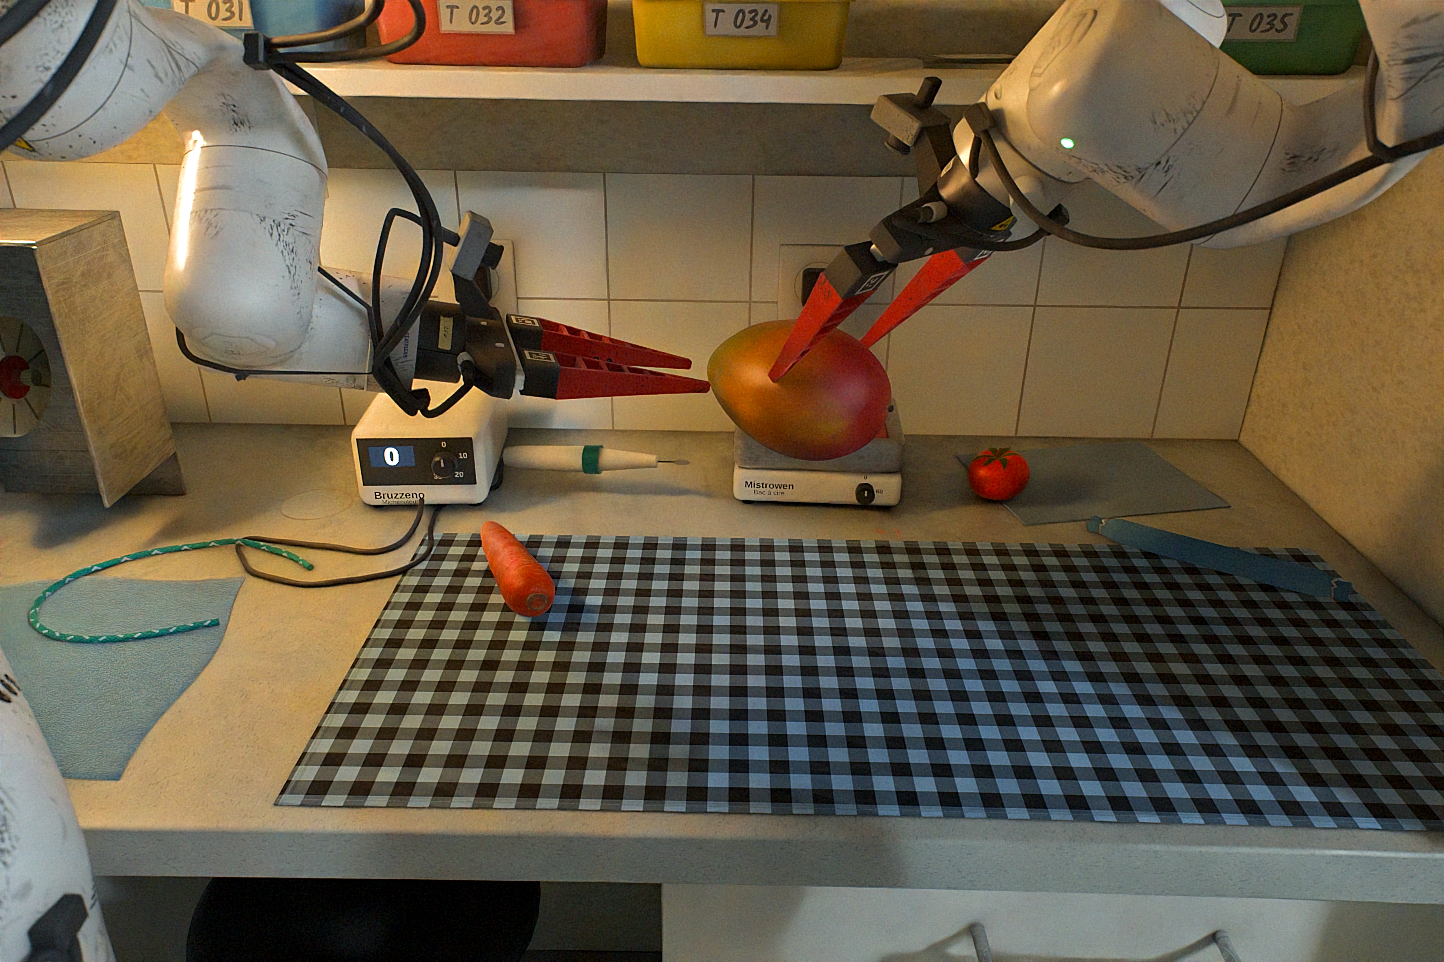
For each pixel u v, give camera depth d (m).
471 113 1.041
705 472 1.079
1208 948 0.710
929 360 1.136
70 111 0.421
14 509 0.989
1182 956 0.714
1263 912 0.695
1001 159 0.559
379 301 0.638
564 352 0.744
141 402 0.942
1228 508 1.019
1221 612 0.848
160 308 1.124
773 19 0.834
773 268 1.095
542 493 1.031
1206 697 0.747
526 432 1.169
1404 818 0.643
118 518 0.975
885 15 0.998
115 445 0.904
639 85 0.819
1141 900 0.693
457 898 1.021
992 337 1.124
